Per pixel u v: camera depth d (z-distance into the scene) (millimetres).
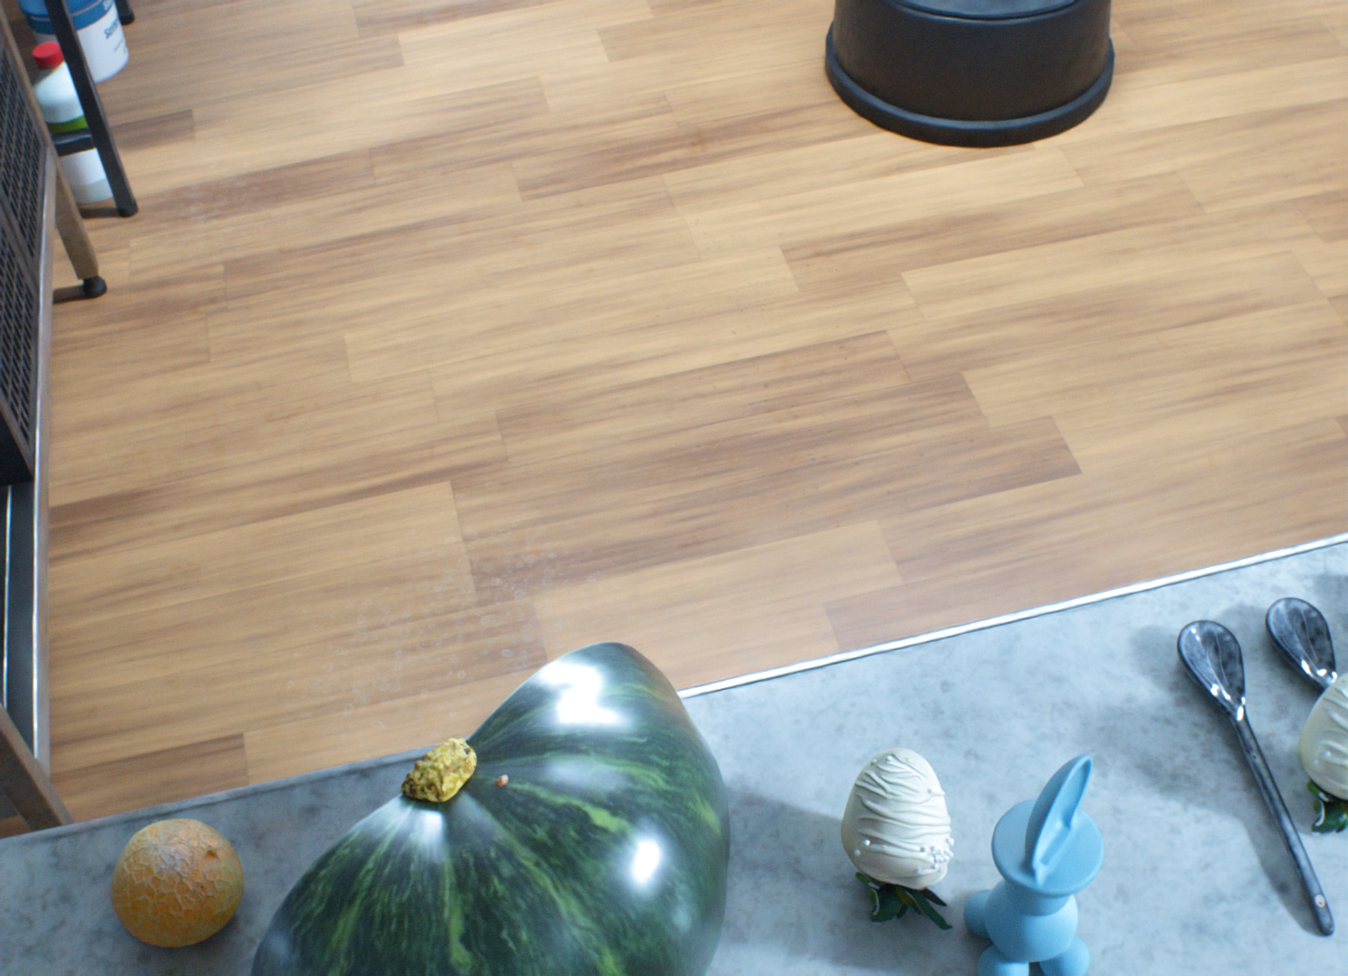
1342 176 2291
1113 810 647
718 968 615
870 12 2310
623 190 2352
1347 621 697
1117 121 2395
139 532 1992
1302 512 1901
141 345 2209
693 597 1877
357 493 2010
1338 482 1927
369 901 516
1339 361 2055
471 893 513
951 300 2165
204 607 1911
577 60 2571
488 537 1952
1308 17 2553
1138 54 2503
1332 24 2538
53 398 2155
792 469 1992
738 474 1992
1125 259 2199
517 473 2015
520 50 2599
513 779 534
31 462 1695
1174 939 610
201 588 1930
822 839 648
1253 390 2031
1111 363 2075
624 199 2339
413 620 1880
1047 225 2252
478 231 2314
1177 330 2106
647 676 575
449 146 2447
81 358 2201
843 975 610
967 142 2362
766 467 1996
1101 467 1964
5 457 1663
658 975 535
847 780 664
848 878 636
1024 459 1980
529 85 2535
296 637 1875
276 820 668
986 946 614
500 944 508
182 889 612
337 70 2599
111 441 2095
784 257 2239
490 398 2100
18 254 1820
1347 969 596
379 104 2529
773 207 2308
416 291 2241
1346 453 1956
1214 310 2127
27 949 635
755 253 2247
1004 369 2078
